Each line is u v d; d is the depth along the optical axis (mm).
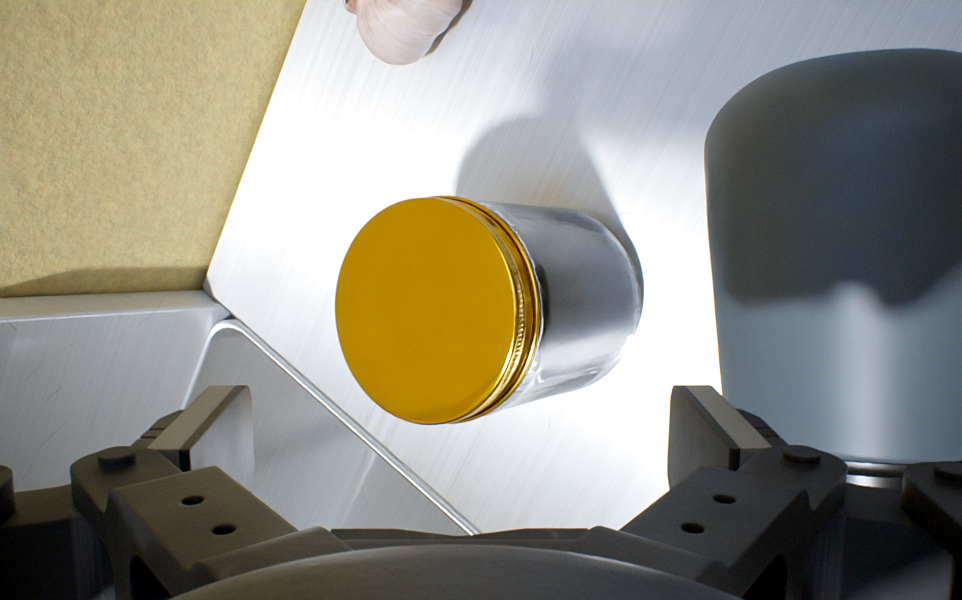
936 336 206
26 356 388
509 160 357
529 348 258
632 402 330
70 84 357
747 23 301
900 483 222
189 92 402
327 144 414
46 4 333
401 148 389
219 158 436
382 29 346
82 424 435
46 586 115
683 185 316
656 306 324
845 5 283
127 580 99
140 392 454
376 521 664
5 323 371
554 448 350
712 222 243
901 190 202
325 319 419
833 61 218
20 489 428
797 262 215
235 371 496
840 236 208
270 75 432
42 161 366
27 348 386
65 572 116
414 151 385
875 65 210
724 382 249
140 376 447
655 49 320
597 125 335
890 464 214
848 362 212
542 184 349
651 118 322
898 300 206
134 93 381
